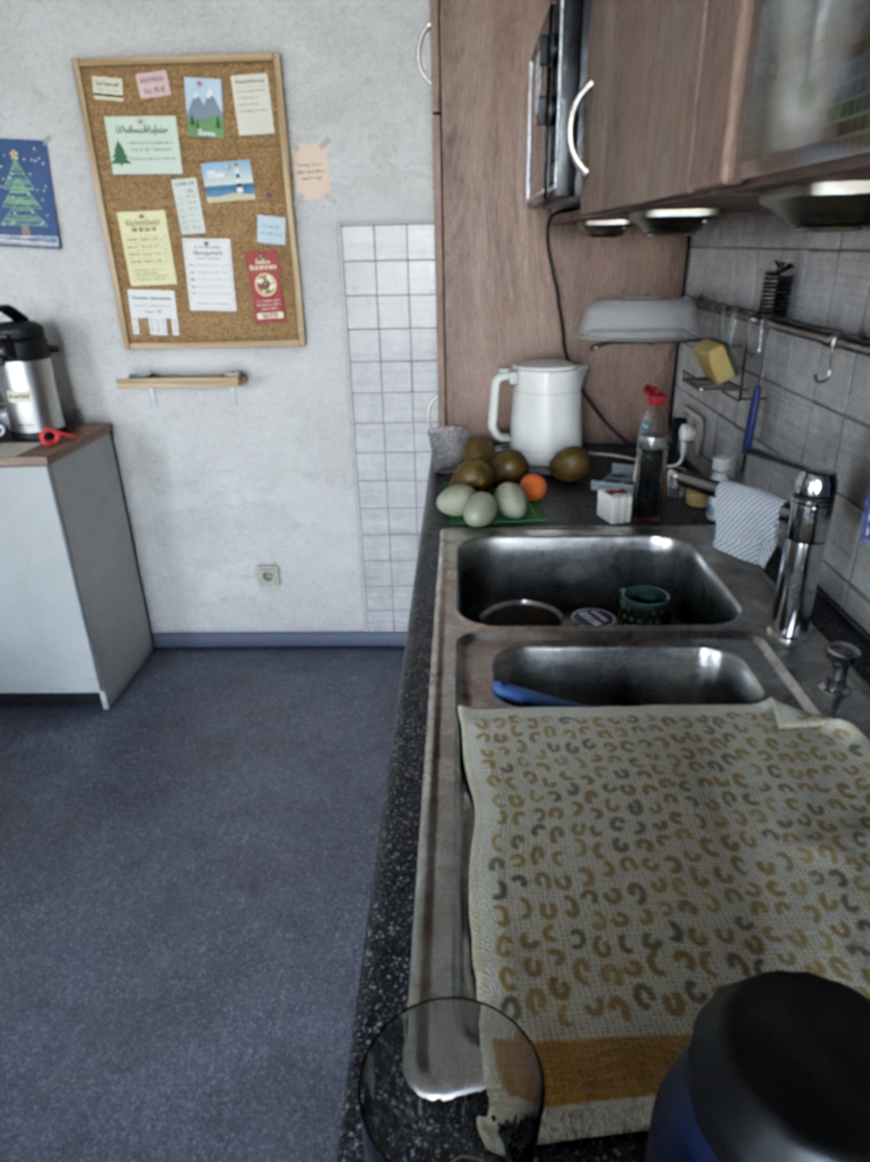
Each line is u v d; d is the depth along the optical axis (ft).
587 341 5.908
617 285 5.736
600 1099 1.467
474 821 2.250
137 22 7.033
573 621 4.059
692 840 2.125
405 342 8.125
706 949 1.803
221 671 9.160
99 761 7.598
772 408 4.134
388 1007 1.683
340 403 8.434
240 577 9.342
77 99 7.298
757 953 1.790
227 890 6.040
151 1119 4.464
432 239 7.704
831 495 2.879
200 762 7.549
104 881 6.153
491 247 5.649
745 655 3.106
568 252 5.650
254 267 7.838
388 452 8.629
